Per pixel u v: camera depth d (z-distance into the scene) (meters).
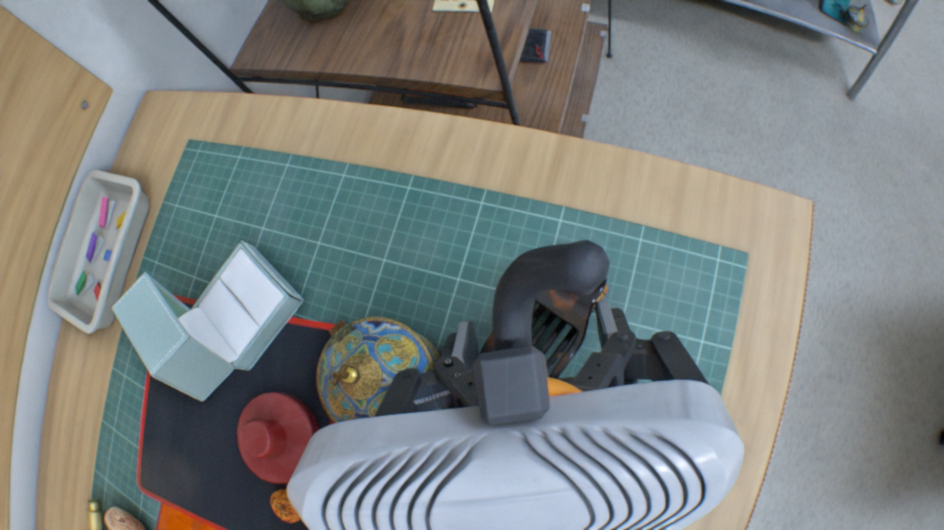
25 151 0.326
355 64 0.484
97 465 0.354
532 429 0.091
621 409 0.090
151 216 0.399
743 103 1.169
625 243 0.303
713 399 0.089
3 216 0.318
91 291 0.397
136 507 0.336
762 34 1.198
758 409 0.264
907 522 0.800
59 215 0.384
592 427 0.088
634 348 0.223
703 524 0.255
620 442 0.085
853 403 0.936
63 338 0.400
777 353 0.269
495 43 0.363
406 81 0.469
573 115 1.112
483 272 0.319
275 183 0.370
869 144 1.056
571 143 0.329
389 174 0.349
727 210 0.296
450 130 0.350
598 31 1.151
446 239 0.329
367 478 0.090
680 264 0.293
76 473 0.362
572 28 0.805
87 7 0.340
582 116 1.107
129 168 0.423
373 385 0.252
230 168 0.384
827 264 1.029
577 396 0.097
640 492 0.082
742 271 0.283
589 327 0.297
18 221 0.336
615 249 0.304
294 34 0.516
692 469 0.079
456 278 0.321
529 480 0.084
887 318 0.954
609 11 1.098
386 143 0.359
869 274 0.992
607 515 0.085
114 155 0.438
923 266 0.947
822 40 1.150
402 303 0.325
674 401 0.089
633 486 0.081
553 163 0.328
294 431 0.303
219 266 0.364
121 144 0.436
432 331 0.317
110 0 0.362
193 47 0.496
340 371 0.231
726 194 0.298
